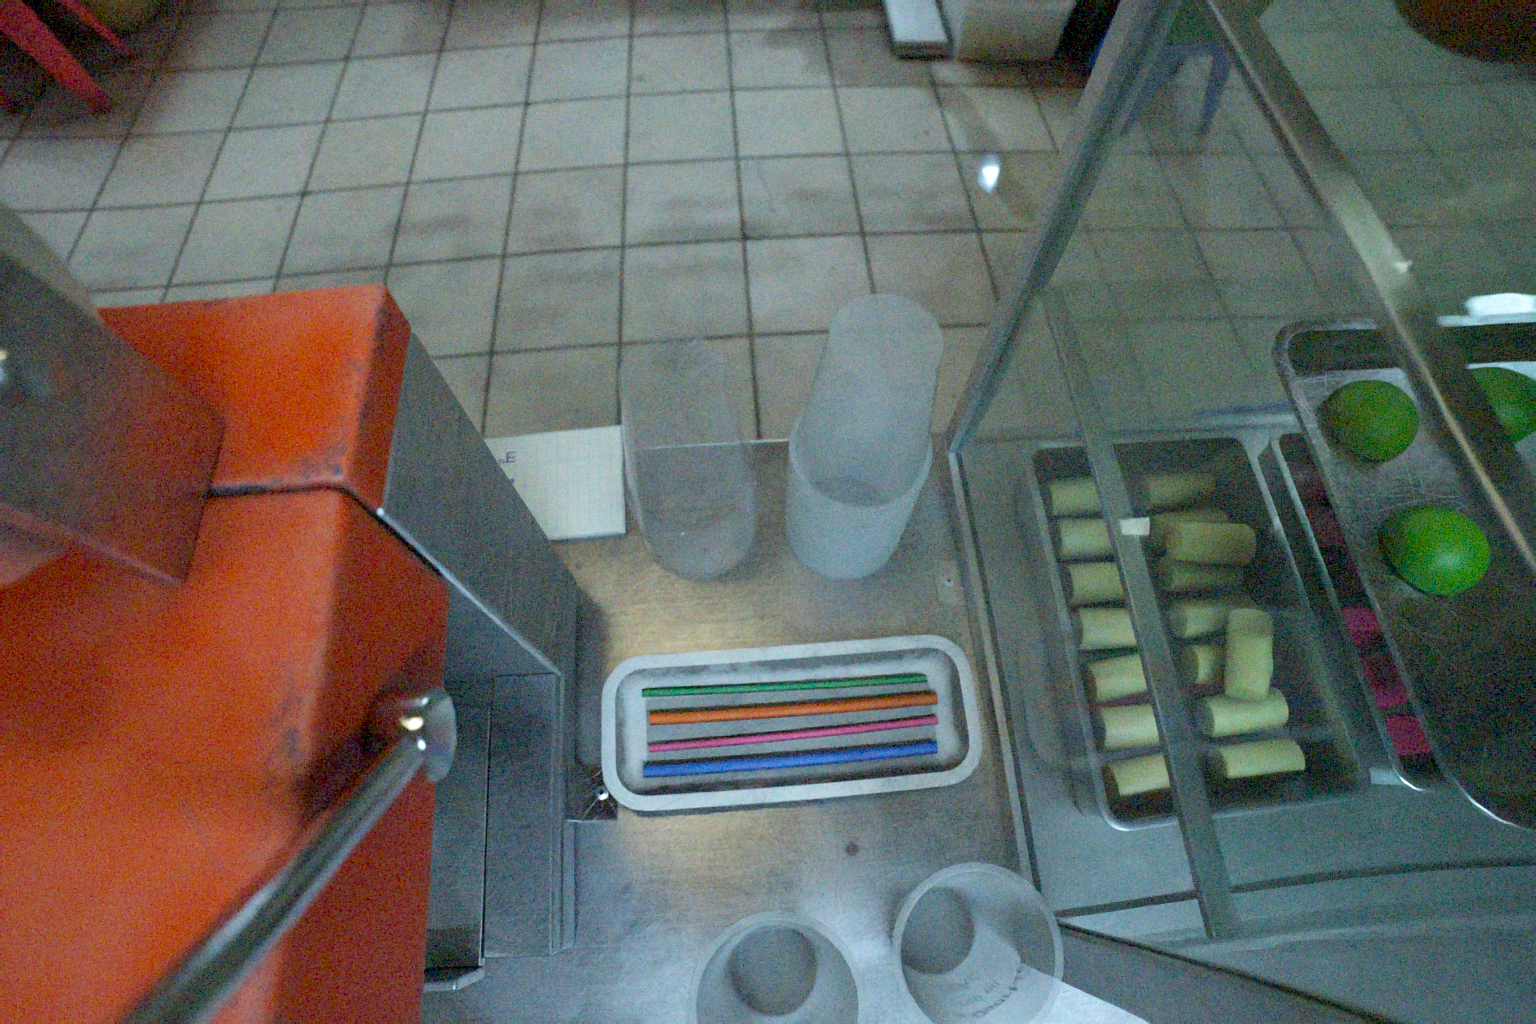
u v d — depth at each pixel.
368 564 0.252
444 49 2.240
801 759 0.533
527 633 0.440
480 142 2.047
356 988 0.216
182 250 1.877
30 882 0.187
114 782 0.197
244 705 0.207
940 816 0.528
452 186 1.971
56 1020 0.175
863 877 0.510
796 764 0.533
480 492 0.375
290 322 0.267
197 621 0.218
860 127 2.082
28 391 0.167
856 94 2.146
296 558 0.227
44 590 0.221
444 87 2.157
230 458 0.242
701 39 2.258
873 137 2.064
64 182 1.981
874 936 0.493
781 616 0.592
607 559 0.610
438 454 0.322
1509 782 0.310
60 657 0.212
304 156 2.029
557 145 2.040
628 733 0.544
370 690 0.245
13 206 1.937
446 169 2.000
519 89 2.149
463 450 0.354
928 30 2.205
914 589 0.602
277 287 1.820
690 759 0.540
